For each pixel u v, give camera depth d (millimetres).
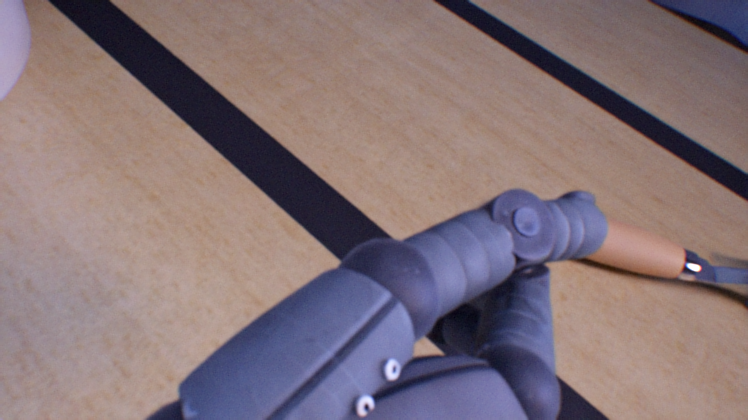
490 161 359
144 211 275
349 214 303
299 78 373
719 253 349
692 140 429
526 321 93
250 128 330
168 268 257
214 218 282
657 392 271
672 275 303
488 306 104
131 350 229
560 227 101
